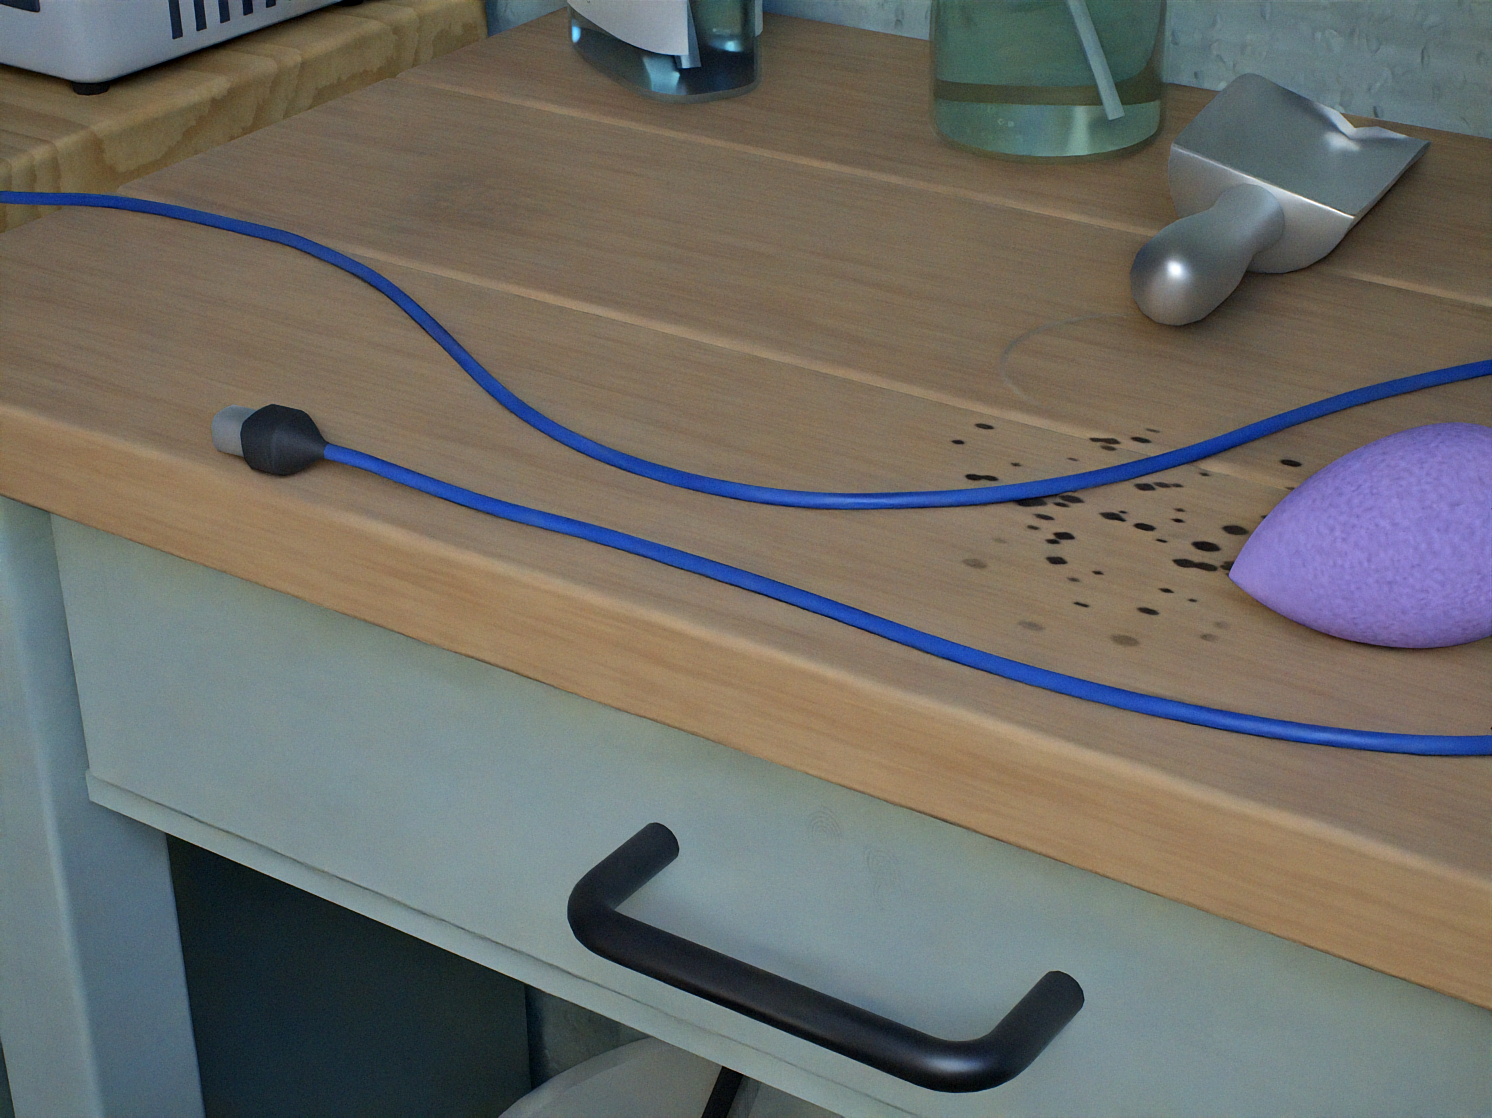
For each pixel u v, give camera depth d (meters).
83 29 0.798
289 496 0.574
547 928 0.627
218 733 0.670
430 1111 1.092
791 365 0.629
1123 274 0.675
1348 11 0.778
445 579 0.554
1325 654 0.505
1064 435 0.592
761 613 0.523
